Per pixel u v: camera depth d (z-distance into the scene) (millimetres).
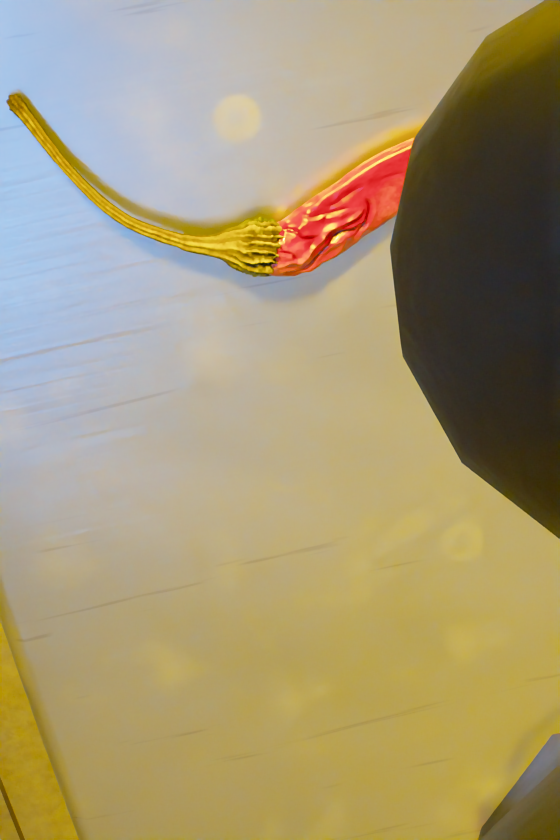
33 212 219
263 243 222
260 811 278
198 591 254
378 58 221
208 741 269
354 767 278
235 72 217
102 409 236
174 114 218
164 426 240
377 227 229
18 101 209
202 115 219
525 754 286
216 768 272
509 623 271
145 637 256
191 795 273
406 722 276
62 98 213
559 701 282
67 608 250
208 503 247
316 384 242
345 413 246
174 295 230
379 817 285
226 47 215
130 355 233
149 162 220
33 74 210
